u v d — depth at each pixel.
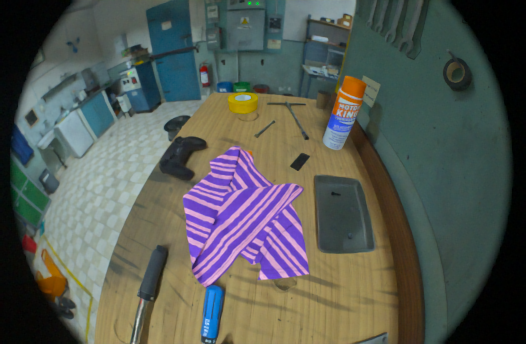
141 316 0.140
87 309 0.401
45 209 0.793
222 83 2.469
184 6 1.398
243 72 2.364
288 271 0.256
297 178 0.415
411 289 0.159
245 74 2.390
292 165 0.439
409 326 0.108
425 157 0.212
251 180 0.393
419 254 0.193
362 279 0.233
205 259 0.264
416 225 0.227
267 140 0.520
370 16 0.281
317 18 1.523
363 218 0.326
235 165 0.411
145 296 0.167
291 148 0.497
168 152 0.406
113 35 1.454
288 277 0.250
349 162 0.466
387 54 0.289
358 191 0.376
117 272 0.205
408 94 0.247
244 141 0.513
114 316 0.132
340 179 0.389
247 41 1.822
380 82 0.354
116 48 1.622
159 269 0.221
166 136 1.988
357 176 0.427
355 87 0.336
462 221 0.102
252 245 0.288
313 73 1.686
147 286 0.183
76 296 0.419
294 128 0.578
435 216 0.168
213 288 0.208
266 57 2.132
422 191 0.215
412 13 0.132
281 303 0.216
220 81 2.509
